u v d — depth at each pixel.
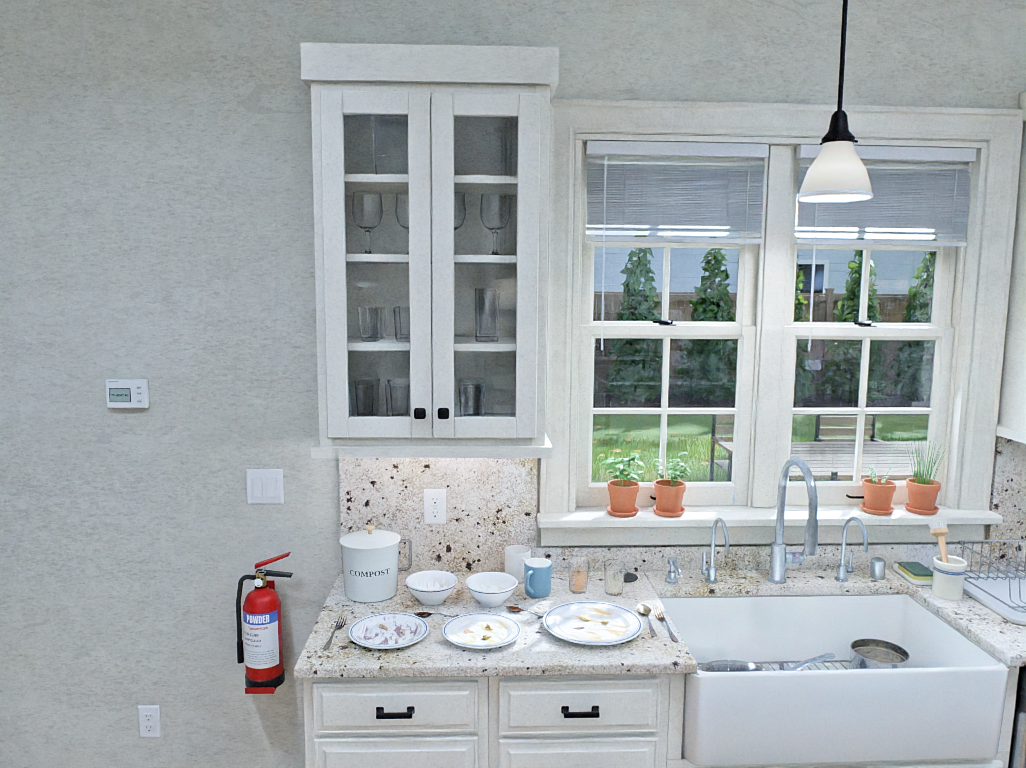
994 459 2.534
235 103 2.301
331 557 2.497
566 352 2.424
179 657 2.521
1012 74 2.380
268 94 2.302
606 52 2.324
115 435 2.417
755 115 2.353
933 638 2.265
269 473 2.447
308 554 2.492
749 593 2.396
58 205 2.319
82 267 2.346
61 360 2.380
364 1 2.278
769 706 1.927
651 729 1.954
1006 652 1.964
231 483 2.452
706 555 2.524
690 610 2.390
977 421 2.509
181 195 2.330
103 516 2.450
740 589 2.393
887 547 2.546
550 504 2.489
